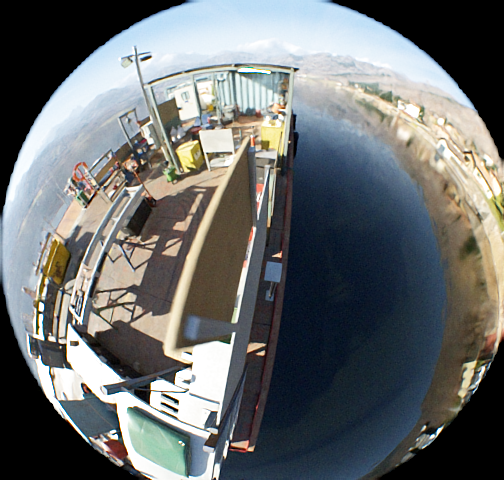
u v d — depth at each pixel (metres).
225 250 0.312
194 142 3.080
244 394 1.482
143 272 2.271
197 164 3.397
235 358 0.532
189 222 2.722
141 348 1.684
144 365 1.557
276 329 1.994
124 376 1.035
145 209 2.543
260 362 1.704
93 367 0.916
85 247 2.543
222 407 0.346
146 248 2.487
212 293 0.264
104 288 2.090
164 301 2.061
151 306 2.012
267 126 2.671
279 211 2.795
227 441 0.622
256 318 1.980
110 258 2.284
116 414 0.658
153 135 2.521
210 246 0.231
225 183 0.254
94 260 2.370
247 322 0.827
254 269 0.810
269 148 2.939
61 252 1.977
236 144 2.989
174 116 4.438
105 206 3.193
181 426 0.301
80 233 2.791
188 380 0.921
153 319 1.921
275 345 1.891
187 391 0.622
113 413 0.632
